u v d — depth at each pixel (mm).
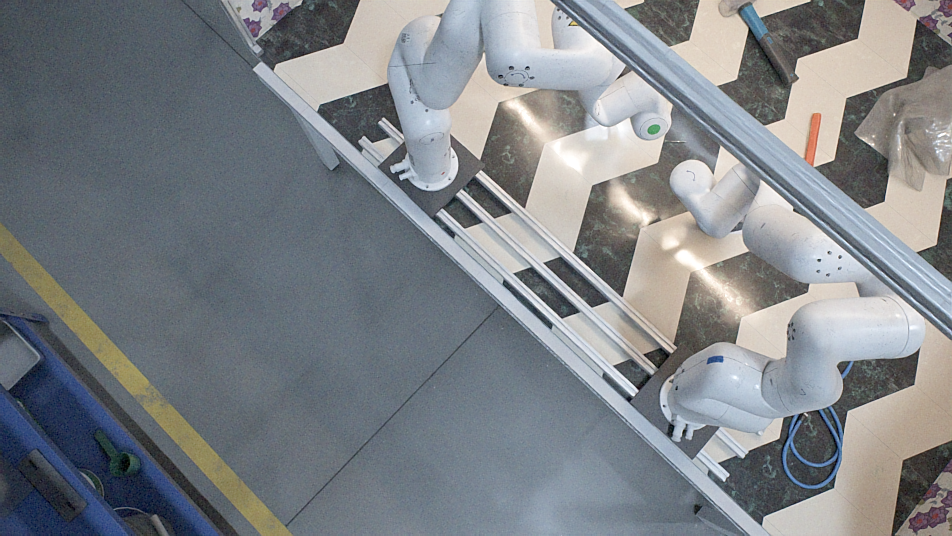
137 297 2156
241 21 1401
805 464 1347
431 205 1414
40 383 1954
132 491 1897
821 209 396
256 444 2068
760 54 1543
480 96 1500
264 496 2036
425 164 1300
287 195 2244
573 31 911
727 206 1075
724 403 1037
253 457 2060
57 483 1532
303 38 1518
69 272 2167
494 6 892
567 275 1417
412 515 2037
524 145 1478
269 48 1510
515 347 2156
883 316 789
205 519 1891
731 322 1406
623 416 1361
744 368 937
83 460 1911
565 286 1391
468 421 2102
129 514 1884
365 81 1500
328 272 2192
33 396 1945
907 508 1335
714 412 1050
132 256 2184
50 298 2146
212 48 2352
